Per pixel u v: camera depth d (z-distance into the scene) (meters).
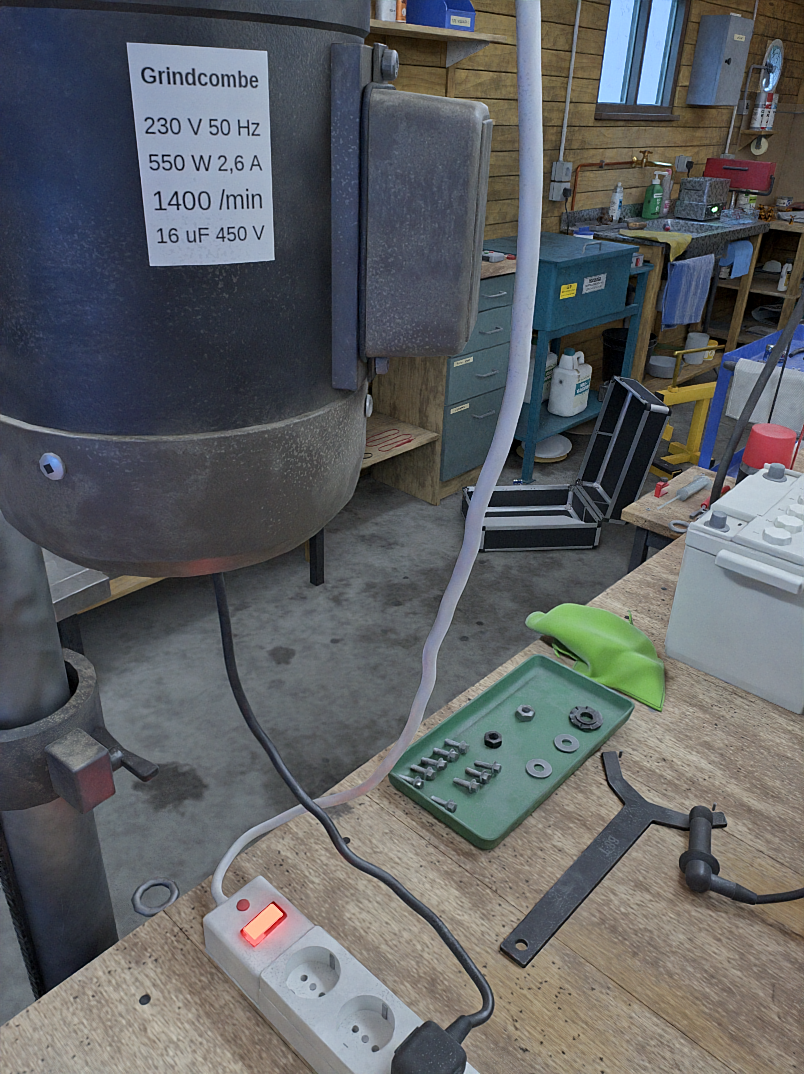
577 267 3.150
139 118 0.229
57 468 0.275
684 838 0.738
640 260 3.590
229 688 2.209
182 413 0.272
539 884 0.688
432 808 0.739
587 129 3.787
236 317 0.265
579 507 3.138
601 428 3.100
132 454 0.272
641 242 3.631
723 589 0.898
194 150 0.237
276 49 0.239
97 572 0.712
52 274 0.249
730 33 4.128
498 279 2.988
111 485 0.278
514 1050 0.568
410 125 0.261
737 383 1.976
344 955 0.580
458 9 2.750
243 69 0.235
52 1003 0.584
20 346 0.265
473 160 0.265
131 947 0.624
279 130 0.249
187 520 0.287
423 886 0.682
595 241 3.490
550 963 0.626
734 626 0.905
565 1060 0.563
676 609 0.946
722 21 4.107
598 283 3.306
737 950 0.642
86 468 0.276
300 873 0.689
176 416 0.272
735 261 4.234
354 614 2.545
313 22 0.244
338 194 0.275
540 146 0.278
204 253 0.251
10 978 1.475
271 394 0.284
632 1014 0.593
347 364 0.302
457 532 3.049
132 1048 0.559
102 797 0.567
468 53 2.906
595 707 0.888
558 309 3.154
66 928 0.665
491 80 3.204
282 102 0.246
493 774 0.791
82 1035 0.565
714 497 1.190
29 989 1.459
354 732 2.077
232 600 2.588
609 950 0.637
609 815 0.758
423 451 3.190
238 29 0.230
